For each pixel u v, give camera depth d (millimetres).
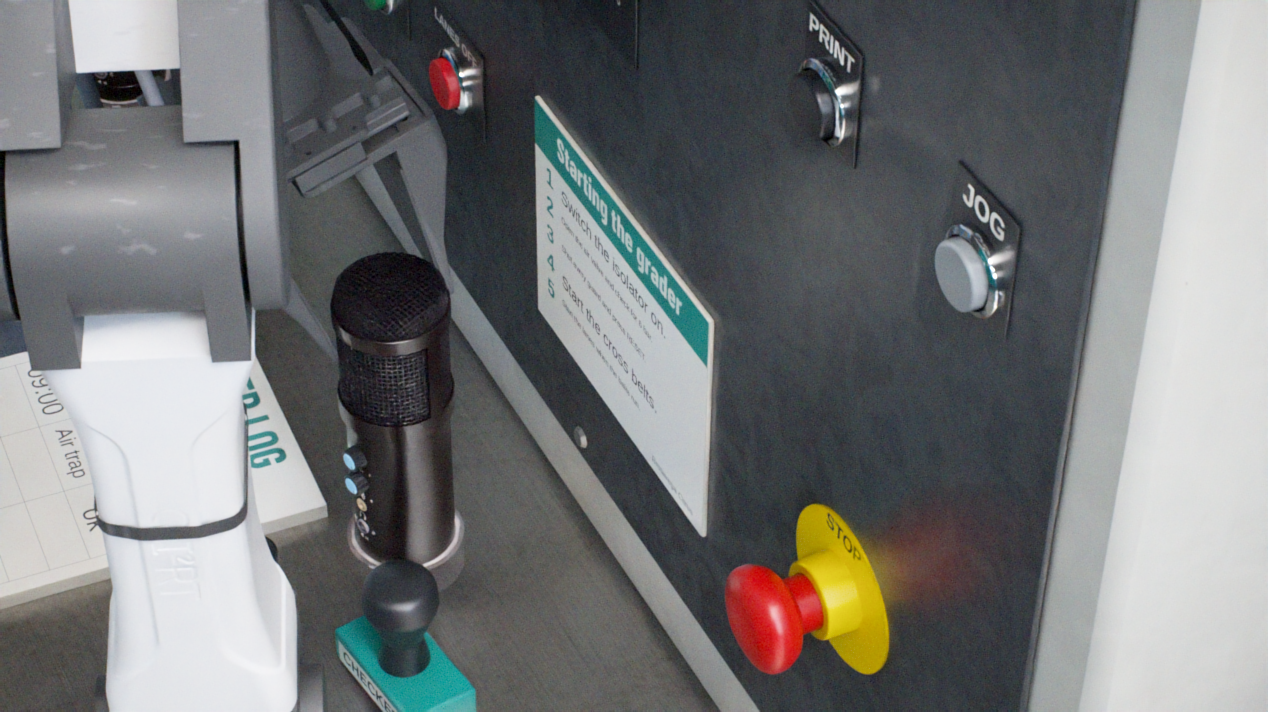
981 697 971
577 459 1290
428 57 1295
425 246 1192
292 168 1136
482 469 1332
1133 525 854
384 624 1185
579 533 1304
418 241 1202
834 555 1042
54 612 1267
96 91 950
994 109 836
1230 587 897
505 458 1337
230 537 960
